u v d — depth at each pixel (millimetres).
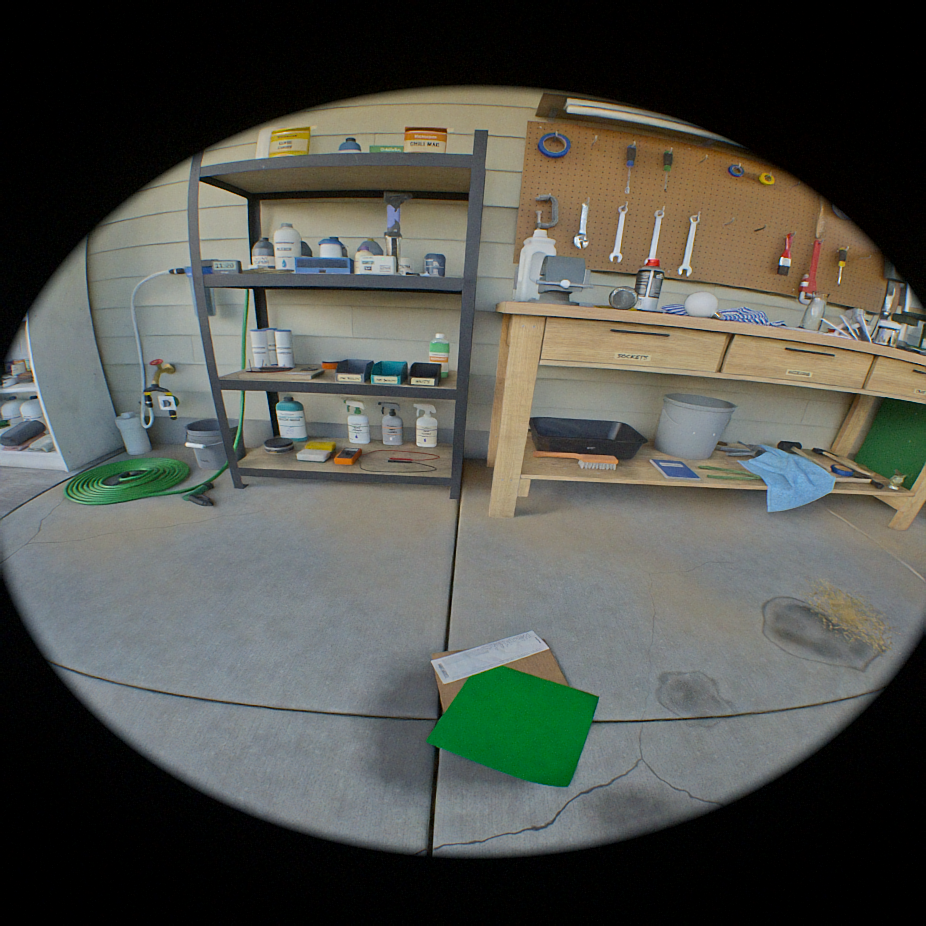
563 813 577
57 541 1181
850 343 1125
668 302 1691
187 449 2024
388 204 1287
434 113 1299
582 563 1290
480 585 1161
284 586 1102
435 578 1180
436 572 1206
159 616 943
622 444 1591
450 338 1778
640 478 1472
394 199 1270
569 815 573
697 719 764
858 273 1521
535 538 1416
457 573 1208
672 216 1455
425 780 631
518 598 1117
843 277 1539
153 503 1477
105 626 882
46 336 1426
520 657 915
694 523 1580
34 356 1385
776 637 992
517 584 1174
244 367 1701
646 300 1464
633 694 827
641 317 1109
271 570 1163
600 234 1502
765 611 1092
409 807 579
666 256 1539
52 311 1418
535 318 1162
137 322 1719
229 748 645
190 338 1773
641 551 1373
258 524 1396
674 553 1369
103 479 1607
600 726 751
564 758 683
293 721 721
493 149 1382
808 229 1441
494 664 892
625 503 1718
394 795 599
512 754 688
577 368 1850
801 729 714
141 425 1884
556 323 1168
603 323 1167
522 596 1126
